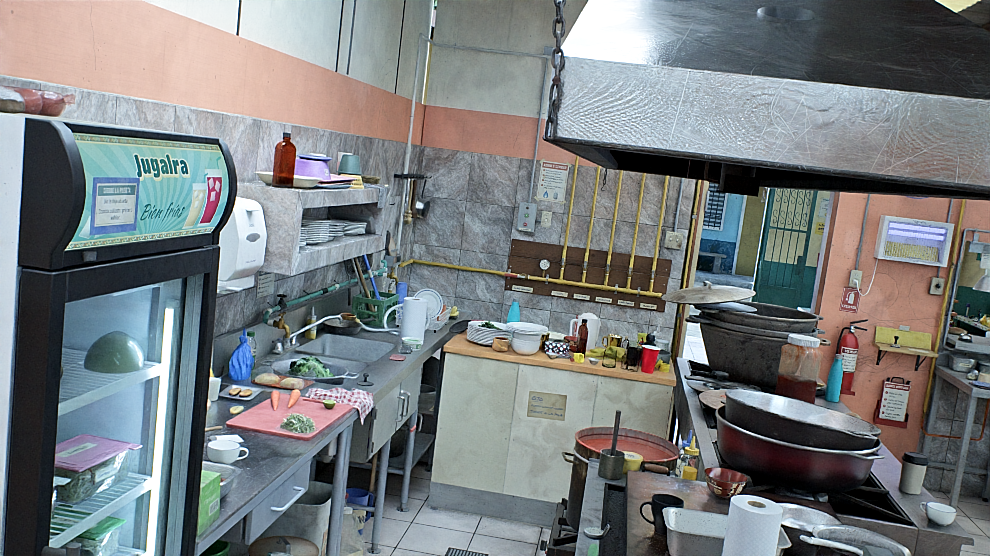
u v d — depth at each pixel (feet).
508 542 15.260
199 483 6.874
